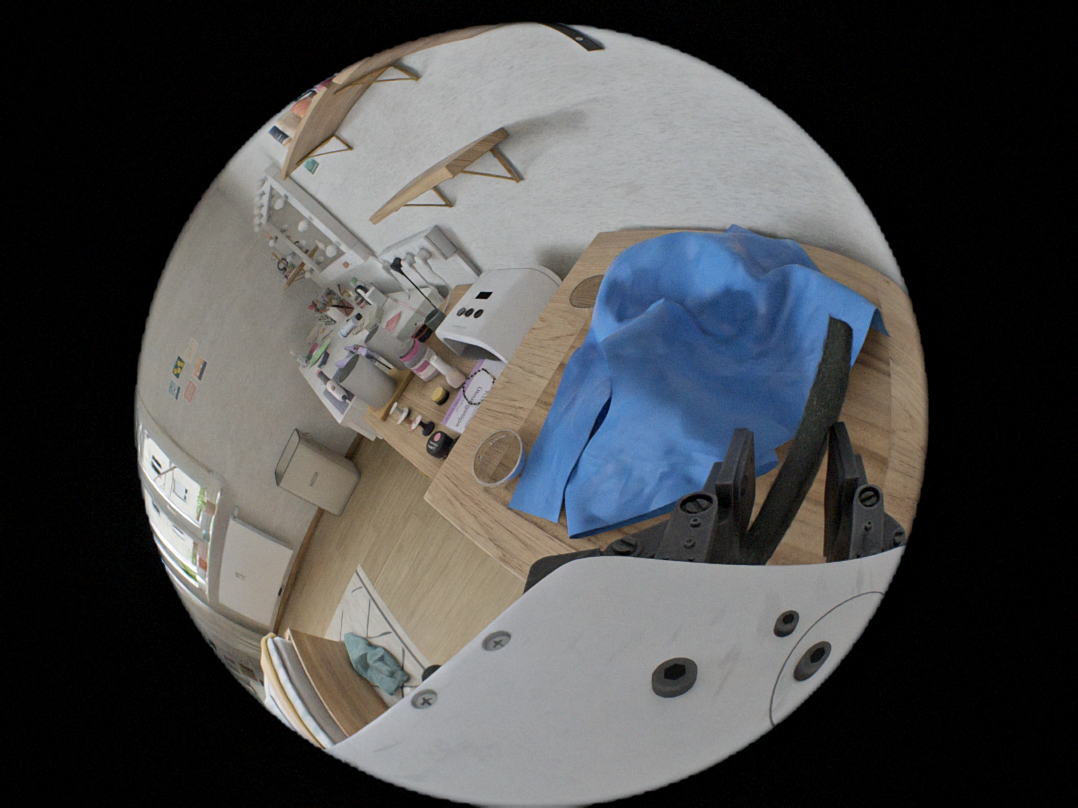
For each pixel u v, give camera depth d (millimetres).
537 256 651
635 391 240
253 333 1656
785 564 165
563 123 320
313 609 1816
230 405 1631
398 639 1329
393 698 1138
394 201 451
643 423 234
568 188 441
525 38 160
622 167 354
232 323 1511
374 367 719
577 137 336
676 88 182
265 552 1857
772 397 221
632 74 190
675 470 217
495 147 412
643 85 202
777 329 231
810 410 84
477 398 538
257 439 1832
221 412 1582
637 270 308
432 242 717
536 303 535
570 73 224
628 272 312
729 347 261
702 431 210
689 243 268
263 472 1898
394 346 737
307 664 1038
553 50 182
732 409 213
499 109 327
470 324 551
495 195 529
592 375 336
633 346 245
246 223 1310
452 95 312
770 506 90
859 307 146
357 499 2079
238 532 1675
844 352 74
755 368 243
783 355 228
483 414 402
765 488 201
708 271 265
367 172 582
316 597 1856
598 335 350
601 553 93
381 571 1627
